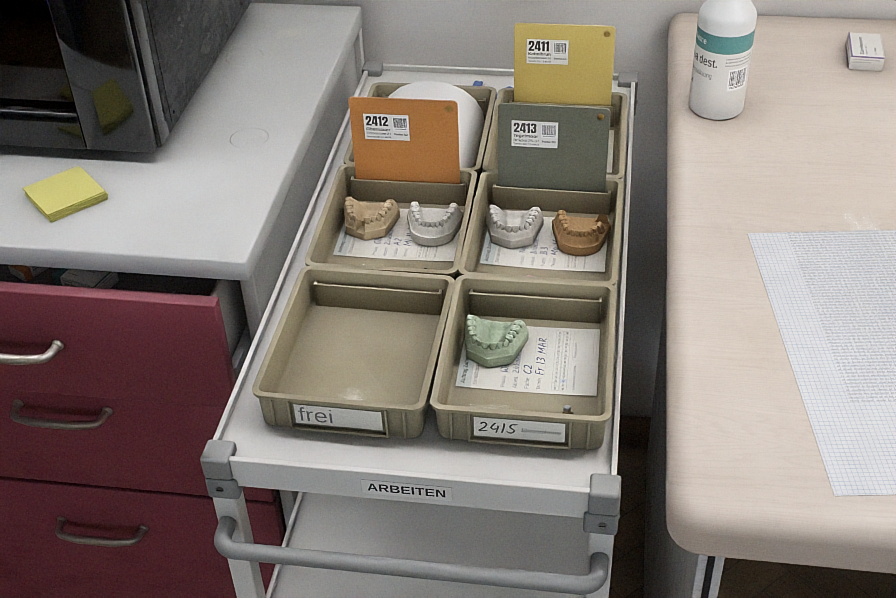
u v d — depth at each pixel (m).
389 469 1.149
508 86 1.717
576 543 1.470
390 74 1.765
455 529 1.493
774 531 1.024
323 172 1.547
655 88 1.875
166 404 1.541
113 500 1.691
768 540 1.028
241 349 1.457
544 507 1.130
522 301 1.296
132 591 1.833
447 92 1.586
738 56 1.476
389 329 1.305
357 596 1.419
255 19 1.812
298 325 1.299
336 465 1.156
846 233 1.337
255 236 1.372
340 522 1.508
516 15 1.829
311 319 1.323
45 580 1.850
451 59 1.895
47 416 1.592
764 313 1.235
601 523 1.125
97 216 1.414
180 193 1.447
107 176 1.482
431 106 1.403
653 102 1.891
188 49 1.572
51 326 1.392
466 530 1.491
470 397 1.218
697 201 1.397
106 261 1.366
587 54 1.560
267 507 1.648
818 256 1.306
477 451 1.164
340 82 1.773
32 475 1.681
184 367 1.403
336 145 1.598
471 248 1.360
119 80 1.424
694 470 1.069
